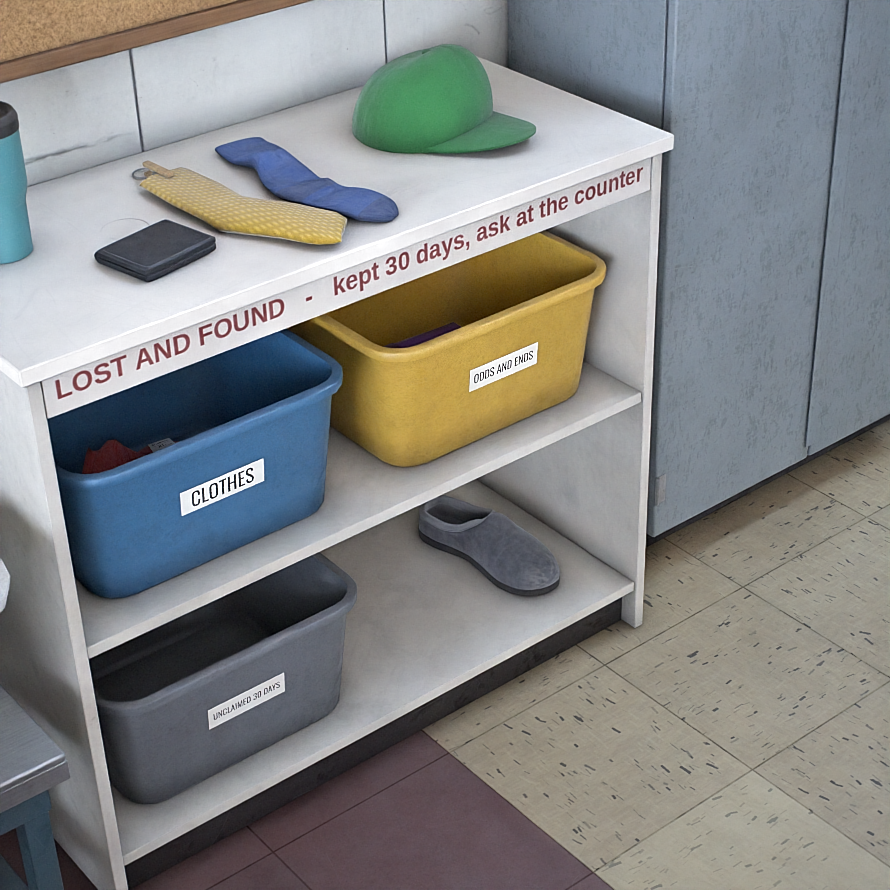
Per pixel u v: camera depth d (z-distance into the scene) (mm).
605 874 2321
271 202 2120
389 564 2770
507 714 2596
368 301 2601
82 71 2224
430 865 2343
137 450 2425
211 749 2334
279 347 2306
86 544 2089
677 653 2706
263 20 2365
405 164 2266
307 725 2446
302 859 2358
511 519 2866
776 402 2870
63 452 2357
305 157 2294
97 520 2059
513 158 2273
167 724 2253
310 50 2434
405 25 2521
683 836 2376
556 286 2530
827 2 2539
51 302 1963
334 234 2057
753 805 2422
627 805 2429
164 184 2185
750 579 2861
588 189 2286
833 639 2725
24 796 1958
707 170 2522
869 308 2930
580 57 2531
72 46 2179
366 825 2409
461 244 2182
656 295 2590
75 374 1895
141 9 2226
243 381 2406
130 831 2285
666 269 2555
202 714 2287
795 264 2749
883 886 2290
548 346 2424
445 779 2482
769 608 2795
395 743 2546
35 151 2228
